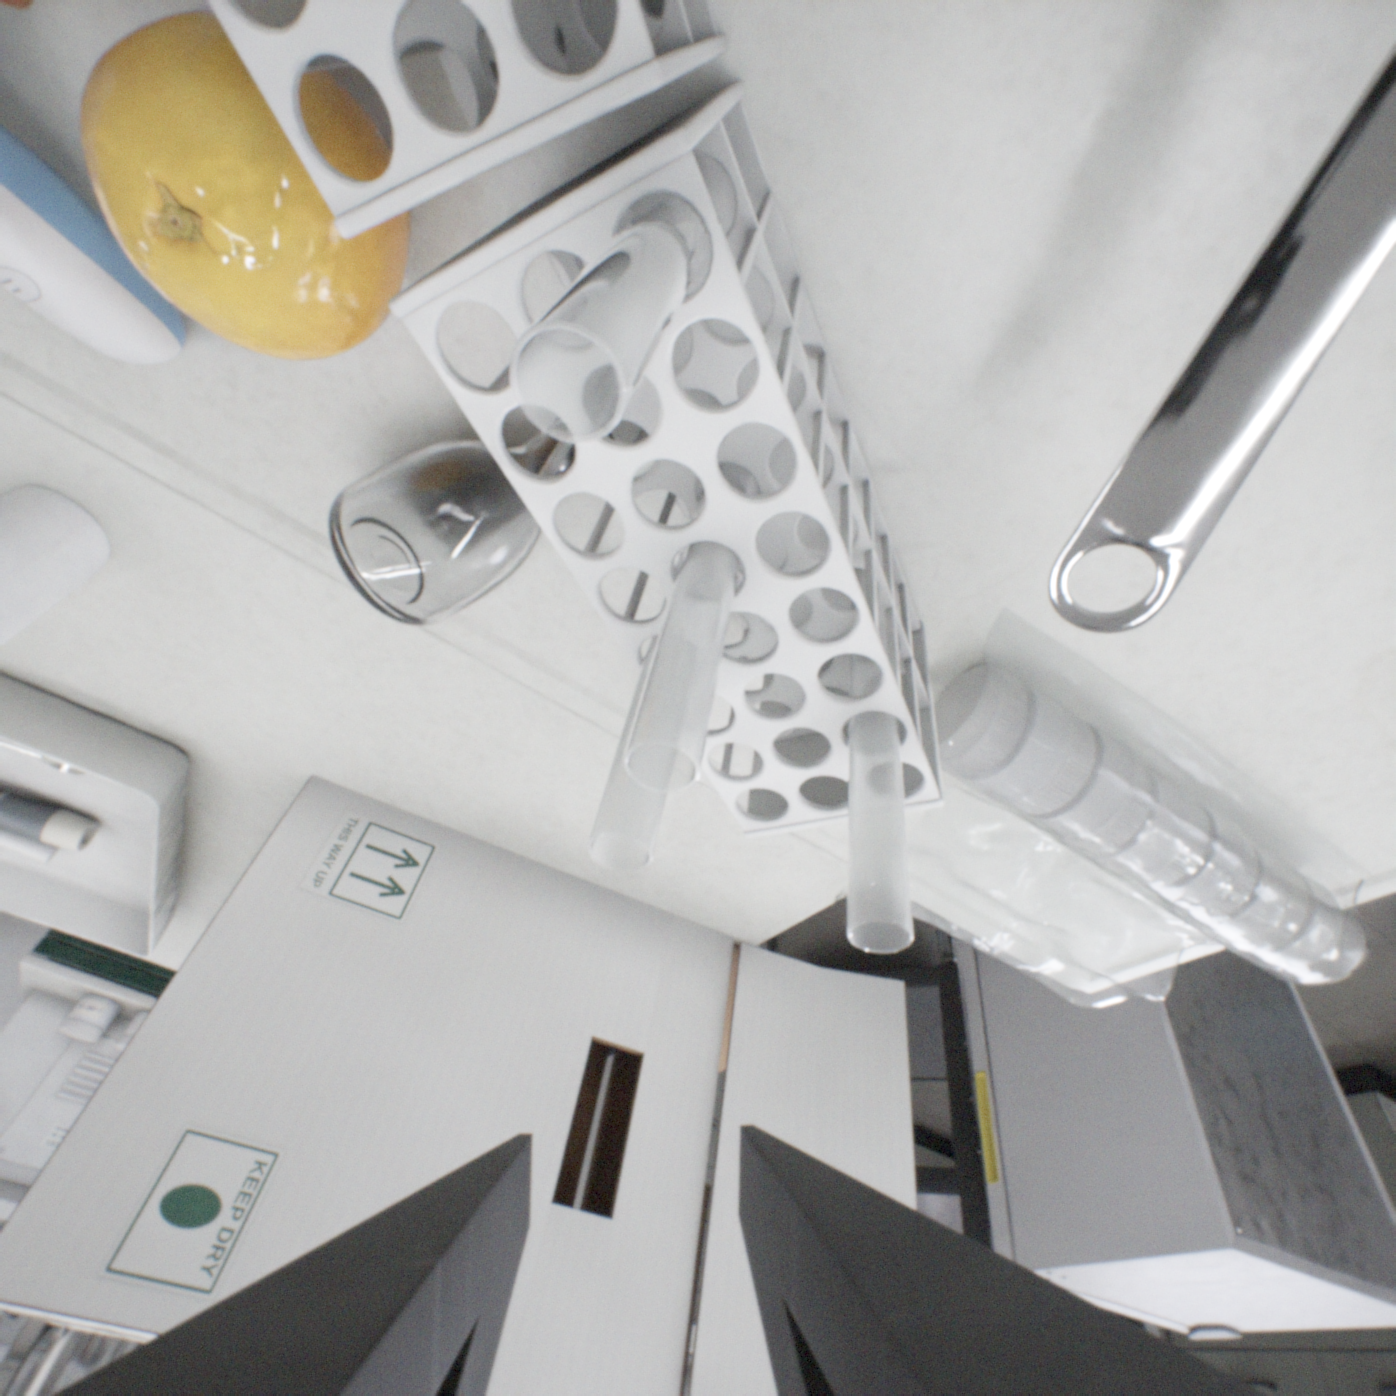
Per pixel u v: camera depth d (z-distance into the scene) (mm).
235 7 131
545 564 325
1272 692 320
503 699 388
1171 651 312
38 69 223
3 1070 1601
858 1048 491
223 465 312
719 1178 417
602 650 355
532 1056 418
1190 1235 1080
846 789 268
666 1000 475
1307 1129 1271
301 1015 379
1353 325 223
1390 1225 1225
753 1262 78
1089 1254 1196
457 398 174
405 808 471
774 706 319
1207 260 217
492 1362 69
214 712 429
